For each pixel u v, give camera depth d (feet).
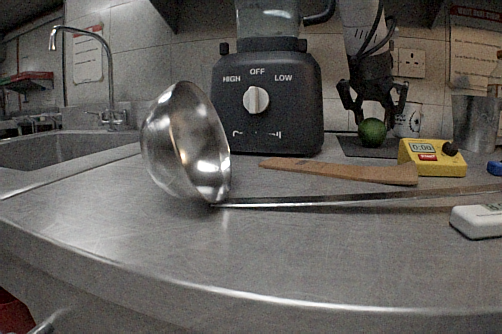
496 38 1.908
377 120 1.530
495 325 0.288
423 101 2.275
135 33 2.828
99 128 3.109
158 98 0.599
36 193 0.758
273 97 1.273
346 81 1.535
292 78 1.245
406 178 0.884
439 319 0.309
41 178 0.995
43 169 1.149
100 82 3.106
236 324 0.396
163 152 0.545
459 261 0.418
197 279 0.412
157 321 0.497
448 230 0.542
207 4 2.555
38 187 0.839
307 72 1.251
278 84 1.258
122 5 2.785
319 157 1.355
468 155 1.440
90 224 0.578
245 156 1.374
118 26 2.862
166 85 2.881
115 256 0.458
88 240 0.504
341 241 0.534
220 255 0.487
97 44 2.980
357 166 1.109
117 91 3.066
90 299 0.551
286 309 0.364
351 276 0.415
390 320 0.328
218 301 0.392
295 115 1.272
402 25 2.158
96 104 3.042
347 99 1.602
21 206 0.641
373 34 1.109
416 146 1.058
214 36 2.622
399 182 0.873
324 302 0.358
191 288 0.401
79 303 0.575
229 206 0.704
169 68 2.825
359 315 0.338
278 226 0.609
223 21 2.562
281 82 1.254
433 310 0.314
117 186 0.871
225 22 2.560
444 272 0.394
